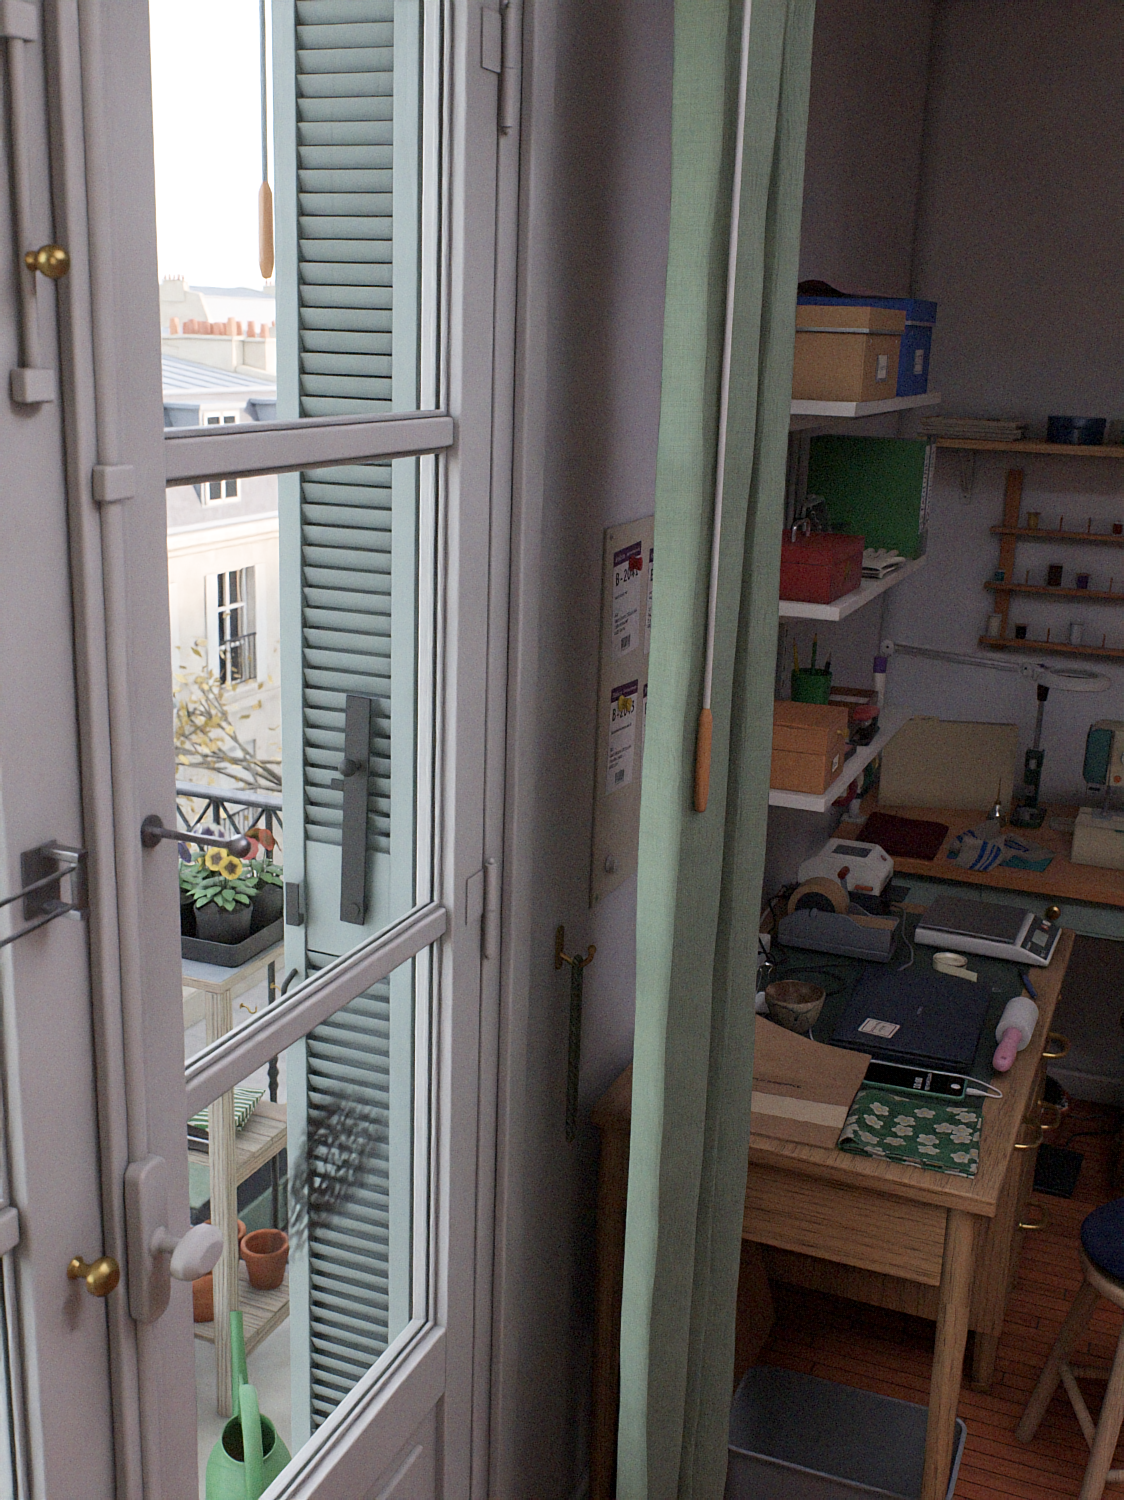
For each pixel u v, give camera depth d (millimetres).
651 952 1768
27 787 1093
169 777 1245
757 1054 2363
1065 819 3609
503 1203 1991
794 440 2848
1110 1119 3836
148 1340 1276
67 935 1153
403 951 1689
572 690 2010
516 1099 1976
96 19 1021
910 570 2779
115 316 1090
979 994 2601
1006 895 3298
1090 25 3395
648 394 2127
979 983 2703
